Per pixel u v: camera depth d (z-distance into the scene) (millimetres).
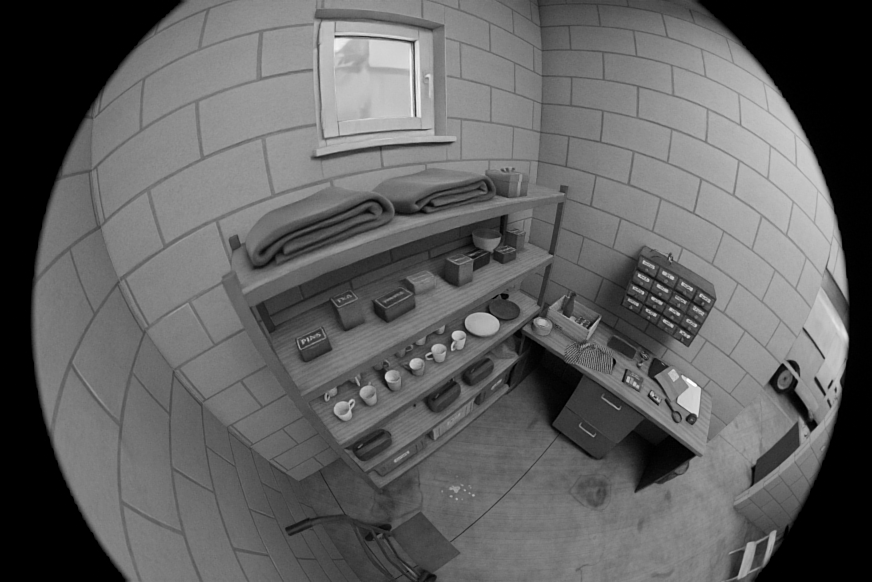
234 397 907
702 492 1003
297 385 706
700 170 687
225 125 434
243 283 461
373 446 1201
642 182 1033
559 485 1477
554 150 1379
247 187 612
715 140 500
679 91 499
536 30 816
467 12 589
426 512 1399
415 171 1017
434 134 1046
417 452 1647
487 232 1408
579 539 1115
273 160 624
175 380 620
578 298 1788
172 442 424
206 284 651
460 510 1407
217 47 204
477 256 1210
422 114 925
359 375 1164
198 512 343
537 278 2030
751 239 560
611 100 880
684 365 1200
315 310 1005
